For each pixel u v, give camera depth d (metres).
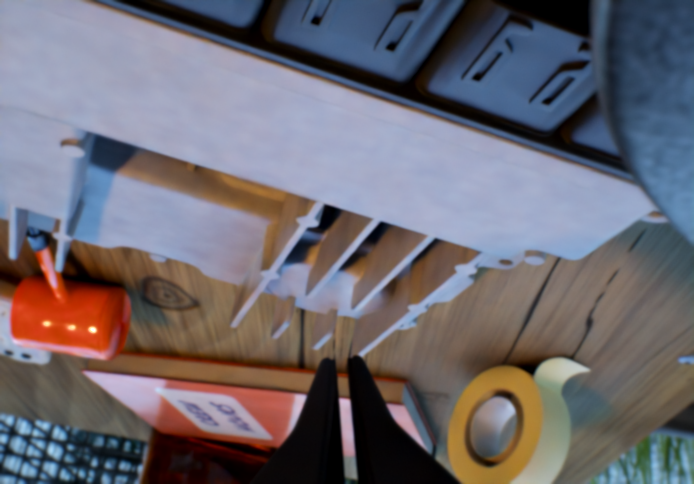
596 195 0.205
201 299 0.426
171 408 0.557
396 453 0.155
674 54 0.069
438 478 0.147
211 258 0.323
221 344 0.478
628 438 0.501
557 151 0.189
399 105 0.184
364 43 0.172
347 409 0.495
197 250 0.319
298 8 0.166
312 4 0.163
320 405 0.173
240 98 0.195
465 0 0.159
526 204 0.214
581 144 0.189
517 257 0.315
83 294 0.414
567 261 0.330
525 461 0.403
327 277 0.282
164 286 0.419
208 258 0.324
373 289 0.284
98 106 0.208
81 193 0.295
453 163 0.204
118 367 0.516
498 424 0.443
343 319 0.417
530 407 0.412
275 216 0.289
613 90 0.074
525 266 0.339
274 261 0.279
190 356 0.505
